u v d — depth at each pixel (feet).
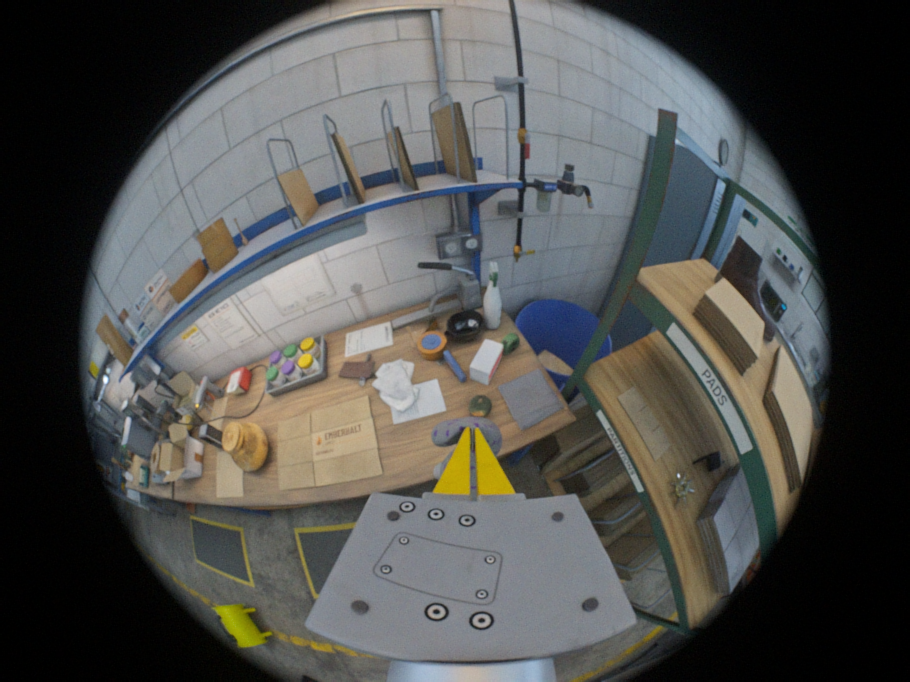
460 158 1.515
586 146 2.120
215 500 1.570
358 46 0.593
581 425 3.032
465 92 1.401
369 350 3.049
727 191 0.745
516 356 2.806
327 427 2.357
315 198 1.751
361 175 1.928
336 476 2.001
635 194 2.908
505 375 2.655
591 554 0.190
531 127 1.867
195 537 2.278
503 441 2.184
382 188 1.814
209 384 2.388
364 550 0.216
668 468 1.407
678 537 0.923
